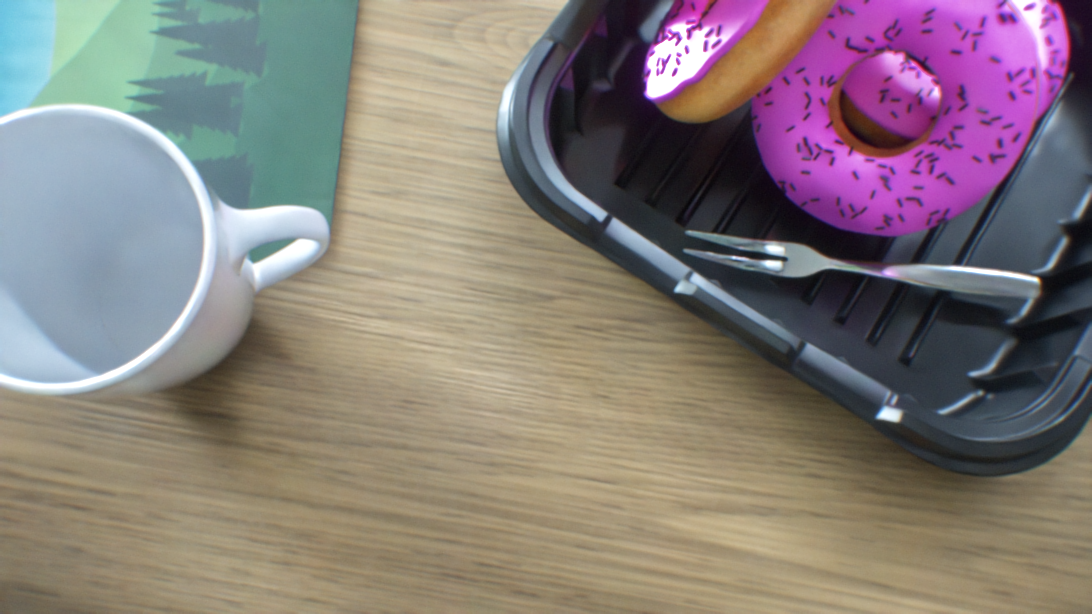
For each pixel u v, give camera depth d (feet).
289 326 1.200
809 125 1.124
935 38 1.020
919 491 1.163
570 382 1.189
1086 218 1.245
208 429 1.166
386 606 1.119
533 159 1.072
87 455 1.155
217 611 1.114
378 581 1.125
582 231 1.071
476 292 1.215
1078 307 1.115
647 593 1.128
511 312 1.210
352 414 1.174
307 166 1.244
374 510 1.146
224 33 1.290
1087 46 1.316
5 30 1.285
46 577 1.120
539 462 1.163
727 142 1.269
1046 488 1.167
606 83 1.283
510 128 1.095
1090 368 1.039
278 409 1.174
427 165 1.257
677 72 1.051
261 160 1.245
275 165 1.243
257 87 1.271
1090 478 1.171
